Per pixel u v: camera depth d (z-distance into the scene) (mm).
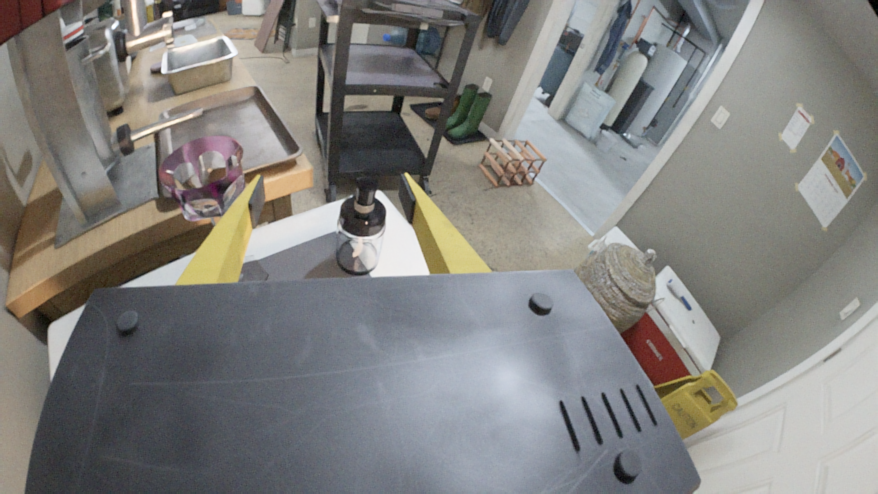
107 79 426
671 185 1448
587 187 2428
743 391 869
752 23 572
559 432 52
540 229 1952
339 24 939
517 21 1702
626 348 69
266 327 62
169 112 517
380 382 57
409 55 1563
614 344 70
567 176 2439
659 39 2777
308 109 2232
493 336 68
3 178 245
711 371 801
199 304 63
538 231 1936
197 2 3629
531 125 2862
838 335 415
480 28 2009
